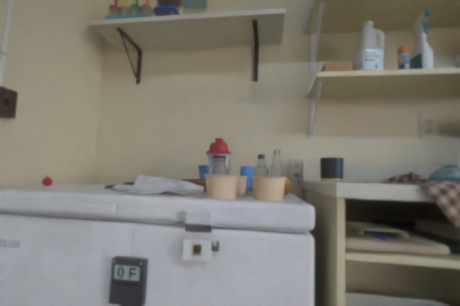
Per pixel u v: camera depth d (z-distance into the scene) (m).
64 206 0.614
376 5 1.018
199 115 1.288
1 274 0.667
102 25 1.151
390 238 0.643
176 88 1.319
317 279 0.831
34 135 1.007
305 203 0.595
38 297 0.645
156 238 0.611
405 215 1.078
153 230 0.614
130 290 0.588
